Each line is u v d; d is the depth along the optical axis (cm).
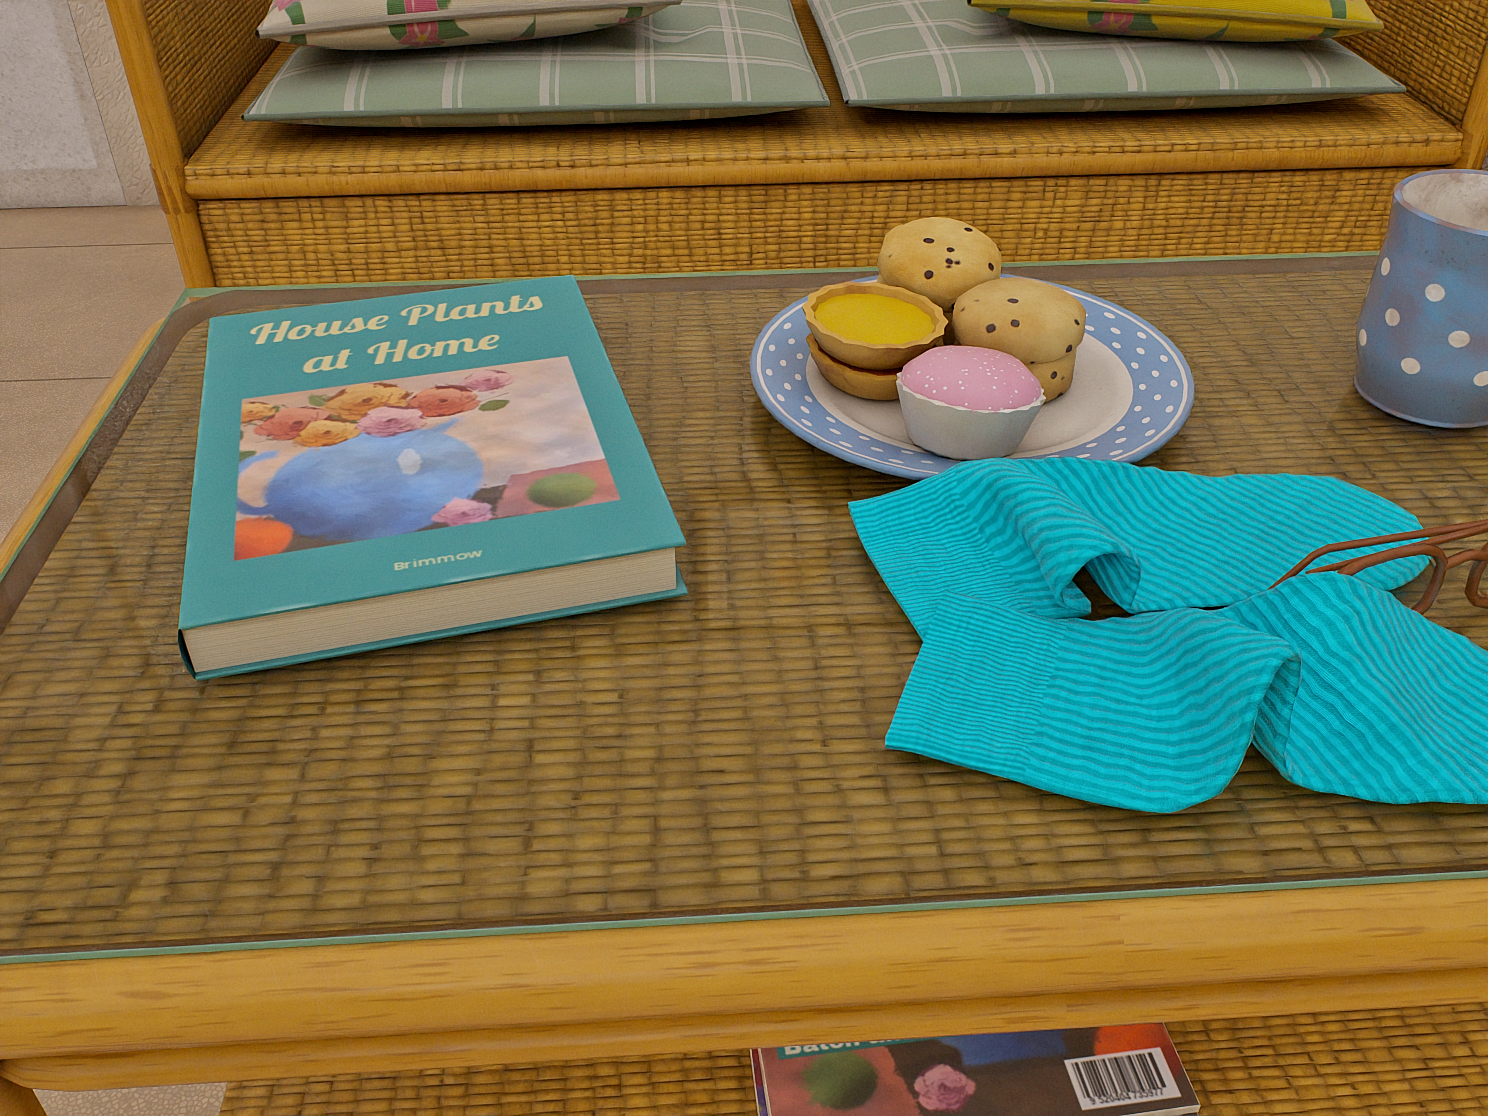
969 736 44.7
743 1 146.8
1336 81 128.1
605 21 125.8
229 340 63.7
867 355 60.1
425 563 49.1
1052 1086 65.9
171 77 122.1
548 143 126.3
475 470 54.3
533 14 123.7
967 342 61.4
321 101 123.0
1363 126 129.8
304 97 123.4
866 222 129.9
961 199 129.2
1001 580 51.8
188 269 126.4
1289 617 46.6
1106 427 59.7
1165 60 128.9
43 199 199.5
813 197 128.1
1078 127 129.7
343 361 61.9
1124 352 65.3
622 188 126.4
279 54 150.5
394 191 124.0
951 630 48.9
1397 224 59.4
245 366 61.5
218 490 53.1
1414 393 61.2
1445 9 131.8
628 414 57.9
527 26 124.6
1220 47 131.4
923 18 139.4
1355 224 133.7
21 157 195.6
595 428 57.0
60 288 177.3
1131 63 128.6
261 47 150.1
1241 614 48.8
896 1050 67.5
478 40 126.0
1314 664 45.5
